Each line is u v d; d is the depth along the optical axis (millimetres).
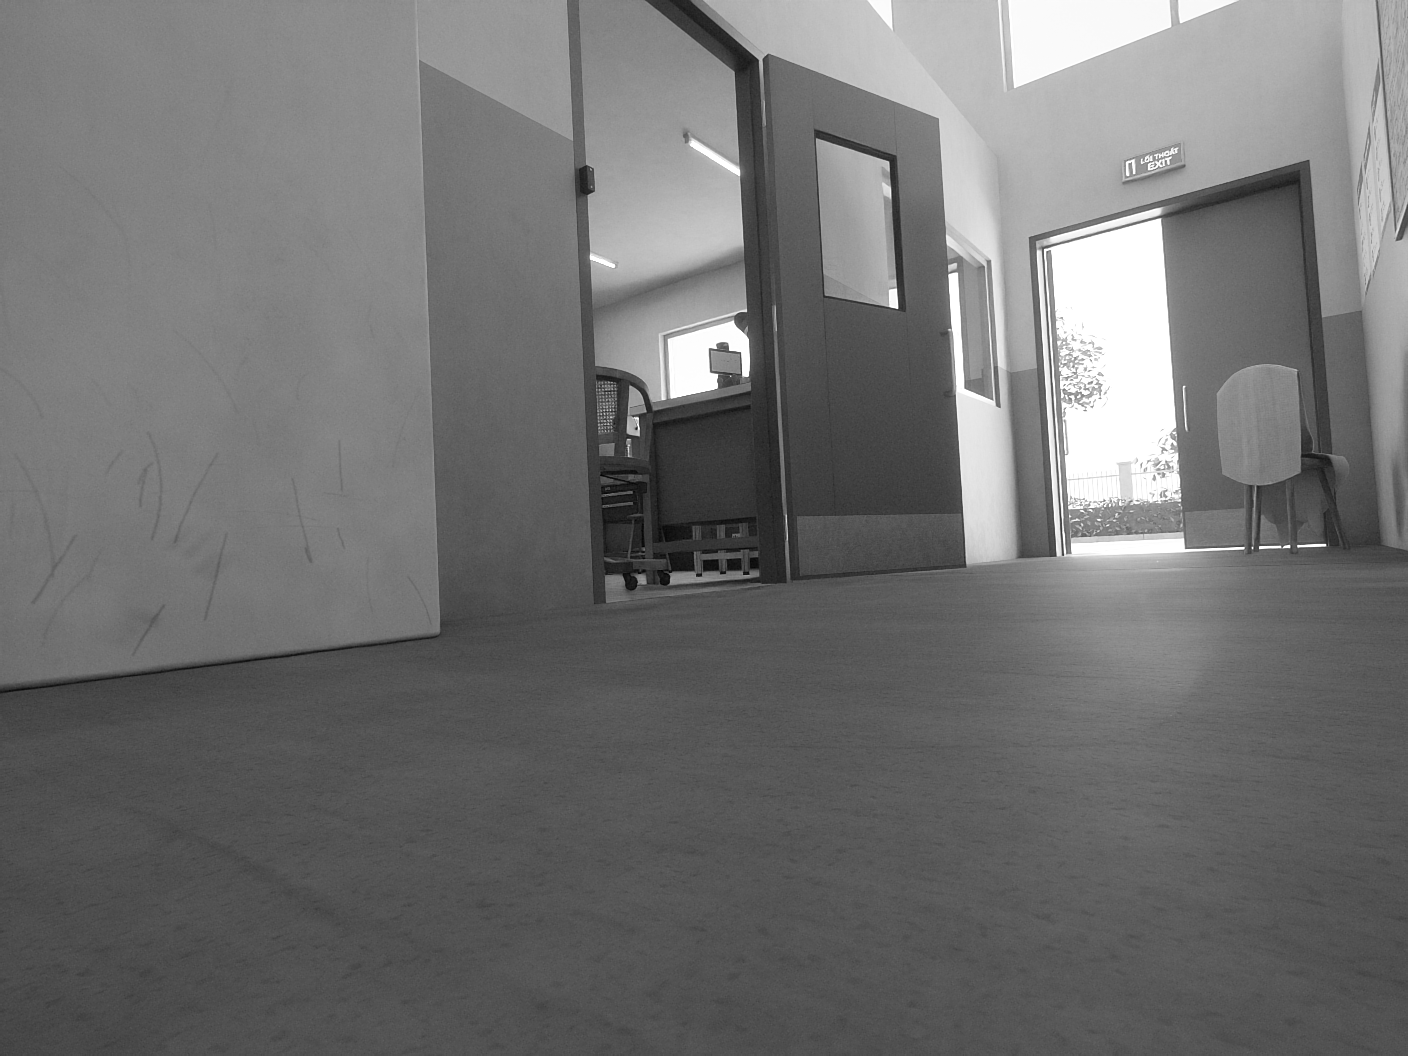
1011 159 5691
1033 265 5600
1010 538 5440
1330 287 4592
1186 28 5028
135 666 1038
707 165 5368
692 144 4980
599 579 2258
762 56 3169
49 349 987
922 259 3518
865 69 3972
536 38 2193
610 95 4507
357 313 1317
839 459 3180
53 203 999
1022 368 5647
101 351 1030
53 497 981
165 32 1113
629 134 4929
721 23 2945
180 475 1094
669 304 7663
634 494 7017
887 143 3438
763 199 3131
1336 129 4574
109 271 1042
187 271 1116
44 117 997
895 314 3404
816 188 3197
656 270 7271
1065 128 5469
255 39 1211
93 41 1044
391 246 1374
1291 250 4846
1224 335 5058
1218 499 5079
